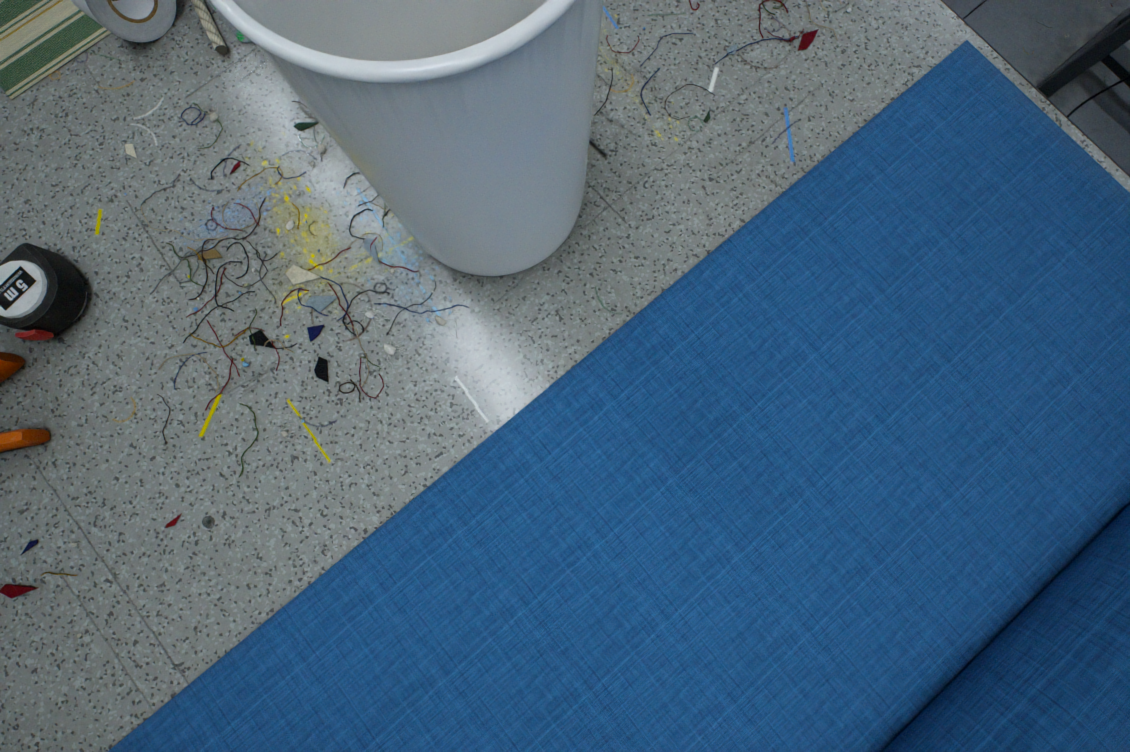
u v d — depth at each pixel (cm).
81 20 50.6
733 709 41.0
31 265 42.7
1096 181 47.8
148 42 50.4
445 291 46.4
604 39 50.3
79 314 46.0
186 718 40.9
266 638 41.8
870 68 49.8
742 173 48.1
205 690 41.2
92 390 45.1
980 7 151.5
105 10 45.5
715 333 45.6
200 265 46.9
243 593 42.5
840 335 45.6
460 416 44.7
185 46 50.3
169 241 47.2
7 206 47.8
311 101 23.9
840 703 41.1
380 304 46.3
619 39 50.3
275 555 42.9
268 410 44.8
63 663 41.7
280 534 43.2
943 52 50.1
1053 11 151.3
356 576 42.5
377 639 41.8
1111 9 151.3
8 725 41.0
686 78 49.7
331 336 45.8
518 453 44.1
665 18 50.7
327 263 46.9
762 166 48.2
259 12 25.1
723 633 41.8
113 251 47.1
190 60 50.1
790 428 44.3
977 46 50.1
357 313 46.1
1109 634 36.6
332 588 42.4
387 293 46.4
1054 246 46.8
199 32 50.6
